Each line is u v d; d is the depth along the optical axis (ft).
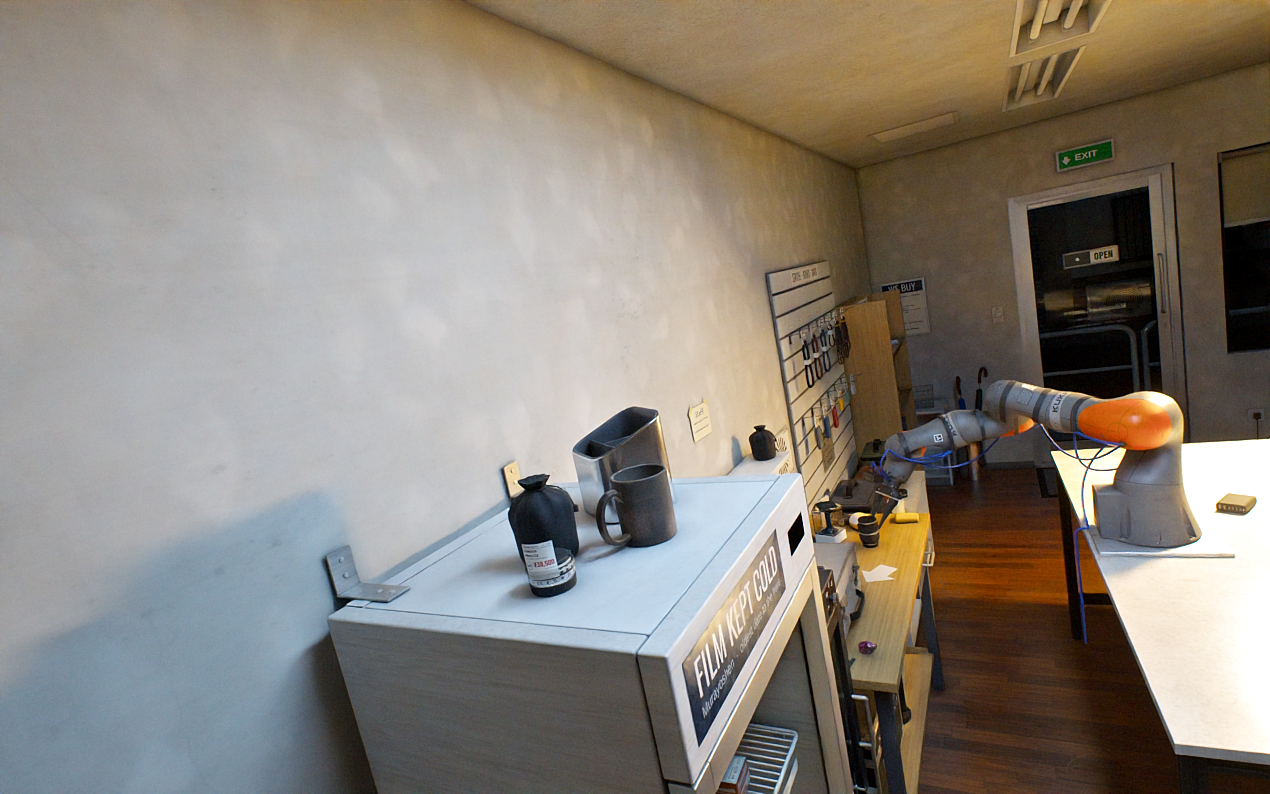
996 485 16.244
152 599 2.442
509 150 4.574
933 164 16.337
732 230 8.451
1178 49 10.339
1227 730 4.138
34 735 2.117
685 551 2.827
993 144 15.669
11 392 2.151
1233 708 4.300
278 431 2.928
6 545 2.103
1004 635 10.302
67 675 2.205
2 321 2.148
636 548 2.969
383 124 3.619
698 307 7.237
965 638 10.422
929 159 16.352
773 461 7.602
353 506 3.224
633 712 2.166
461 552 3.378
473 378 4.045
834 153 13.898
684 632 2.180
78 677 2.230
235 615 2.693
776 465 7.426
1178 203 14.370
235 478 2.746
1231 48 11.130
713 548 2.800
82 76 2.409
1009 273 16.132
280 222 3.033
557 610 2.511
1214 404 14.892
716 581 2.483
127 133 2.519
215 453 2.686
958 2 6.190
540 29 4.951
